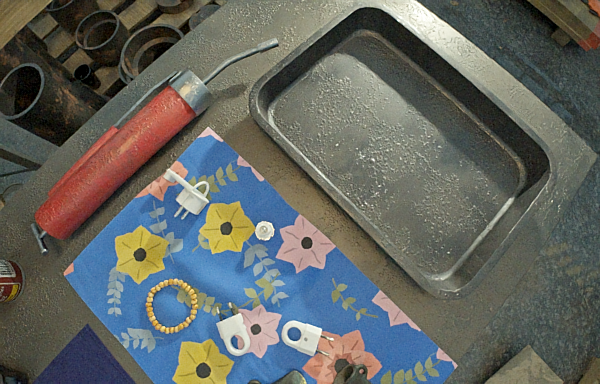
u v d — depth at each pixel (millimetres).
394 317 411
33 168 1089
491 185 447
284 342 396
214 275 419
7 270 393
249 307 408
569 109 1424
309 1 527
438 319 410
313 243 432
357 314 412
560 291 1228
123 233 436
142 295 417
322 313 412
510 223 403
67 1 1323
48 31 1393
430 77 484
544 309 1212
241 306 408
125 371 393
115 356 398
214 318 410
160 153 464
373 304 415
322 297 417
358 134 465
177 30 910
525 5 1571
